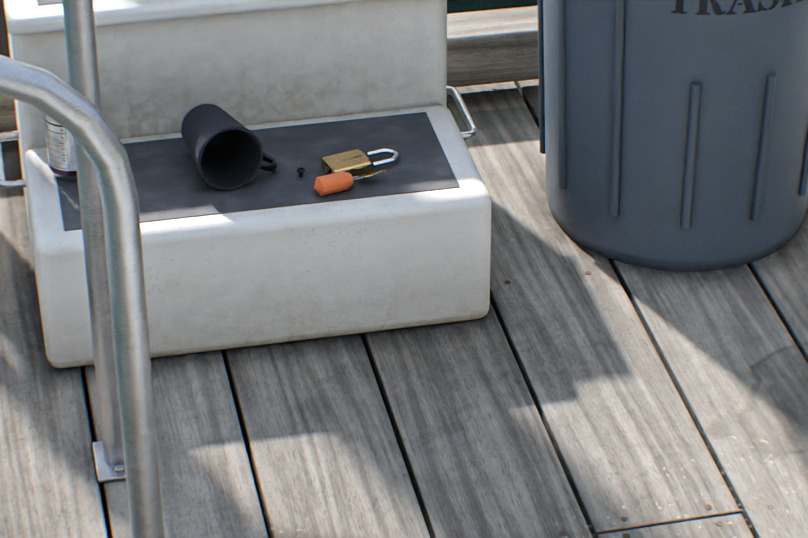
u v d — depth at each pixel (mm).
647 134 3101
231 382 3034
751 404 2951
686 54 3016
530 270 3225
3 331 3097
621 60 3051
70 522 2751
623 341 3075
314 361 3038
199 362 3034
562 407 2949
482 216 3019
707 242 3188
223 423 2920
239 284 2996
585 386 2988
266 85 3156
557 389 2983
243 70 3136
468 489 2805
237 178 3029
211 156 3083
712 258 3205
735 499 2803
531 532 2734
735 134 3092
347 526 2746
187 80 3126
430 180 3037
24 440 2890
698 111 3060
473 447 2877
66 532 2735
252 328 3037
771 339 3076
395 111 3199
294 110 3186
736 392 2974
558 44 3130
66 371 3018
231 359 3042
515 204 3376
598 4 3035
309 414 2938
